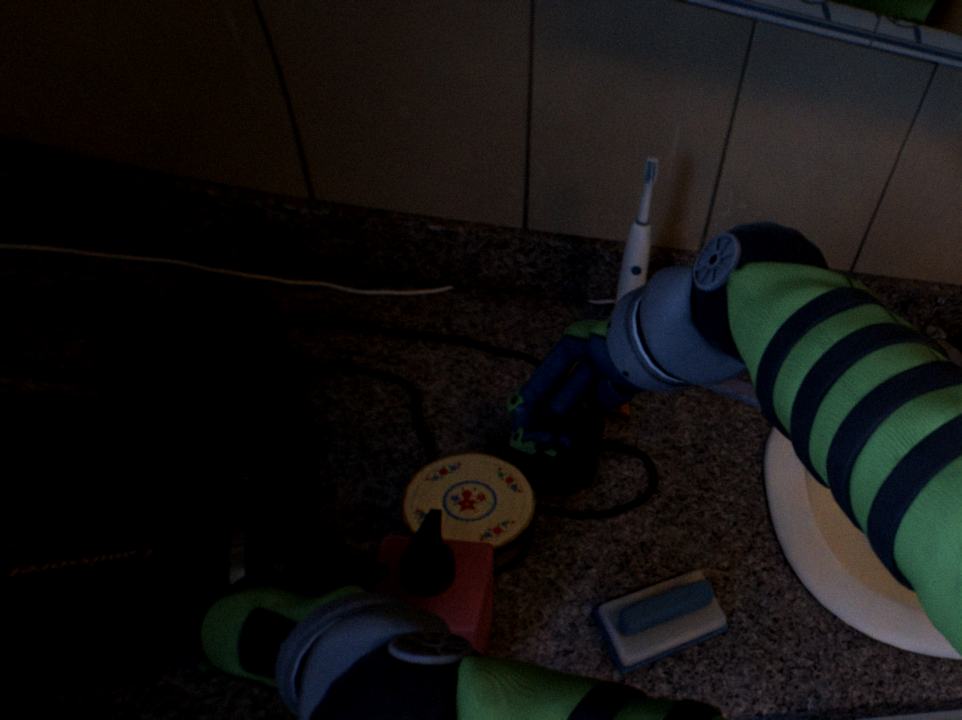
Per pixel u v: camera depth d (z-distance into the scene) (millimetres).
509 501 746
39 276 814
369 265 912
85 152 807
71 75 762
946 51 866
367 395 833
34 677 625
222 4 726
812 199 982
